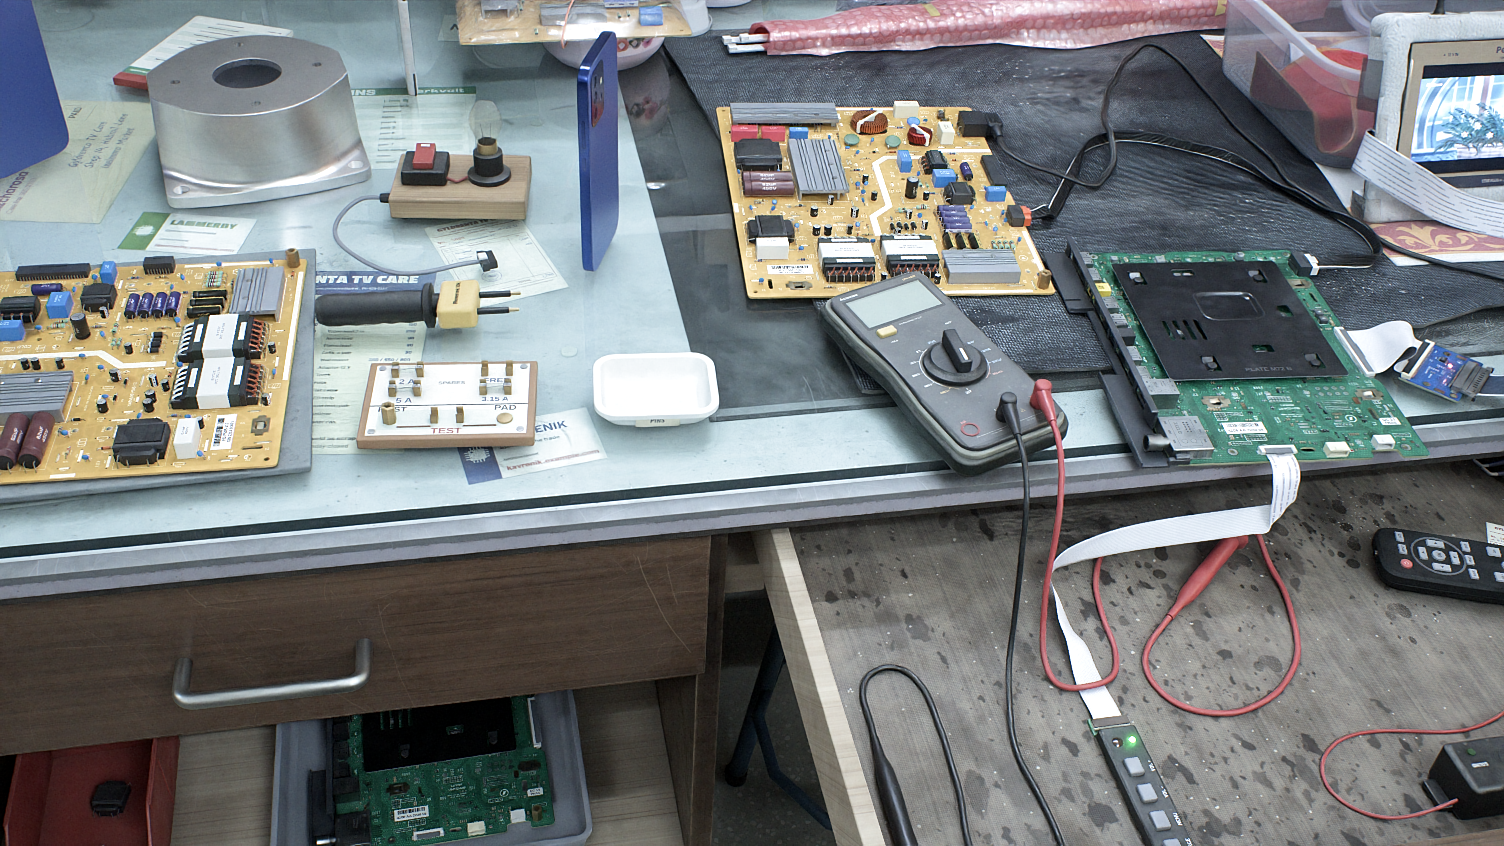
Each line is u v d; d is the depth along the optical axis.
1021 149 1.232
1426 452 0.938
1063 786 0.823
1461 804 0.812
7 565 0.817
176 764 1.224
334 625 0.896
